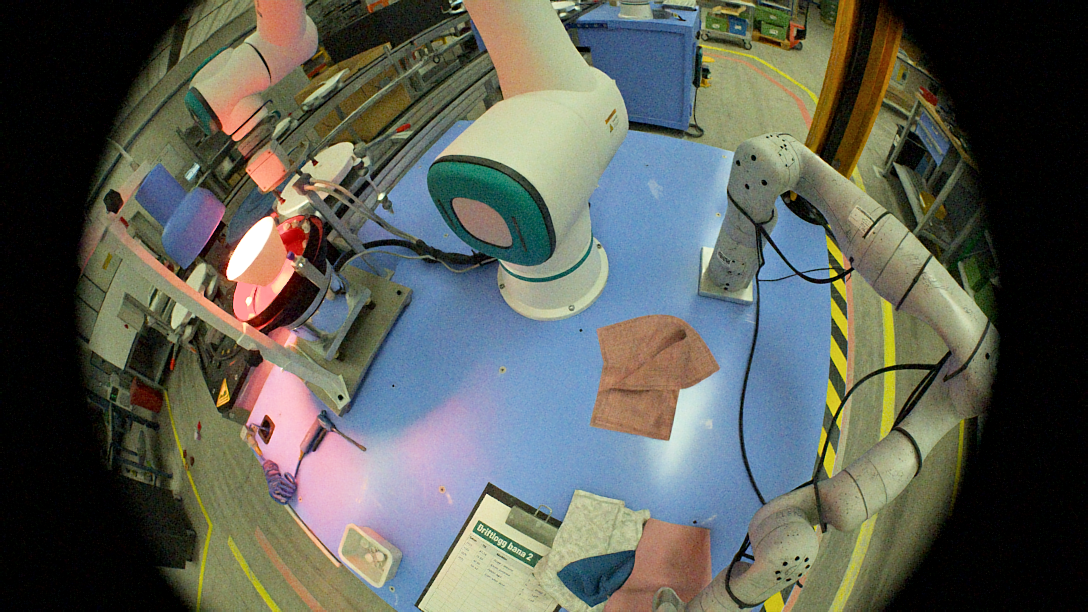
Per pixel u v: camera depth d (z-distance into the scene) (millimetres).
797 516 214
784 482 412
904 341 1037
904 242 196
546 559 431
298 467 596
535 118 395
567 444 544
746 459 450
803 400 470
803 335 527
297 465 595
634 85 1900
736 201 435
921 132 912
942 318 151
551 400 589
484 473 544
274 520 1288
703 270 631
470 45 4229
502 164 362
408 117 1233
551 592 395
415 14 2577
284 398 714
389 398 655
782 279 595
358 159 774
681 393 543
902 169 1337
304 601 1007
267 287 545
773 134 344
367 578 414
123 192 175
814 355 502
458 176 380
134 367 1844
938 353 900
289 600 1003
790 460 427
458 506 519
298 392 714
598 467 513
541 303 647
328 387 616
